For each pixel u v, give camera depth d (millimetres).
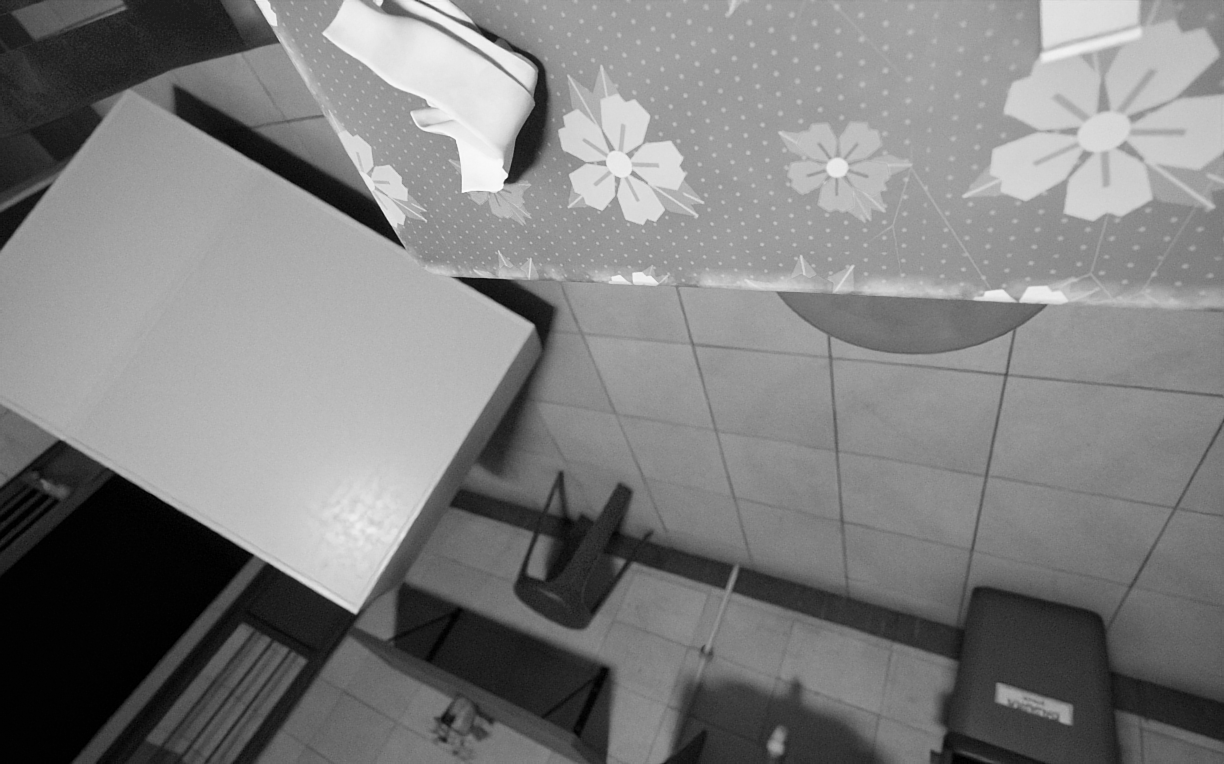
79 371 1394
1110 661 1695
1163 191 212
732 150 271
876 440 1466
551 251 368
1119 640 1611
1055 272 248
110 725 2341
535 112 301
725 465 1828
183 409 1396
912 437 1407
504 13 270
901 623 1976
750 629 2101
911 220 258
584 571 2055
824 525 1825
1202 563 1303
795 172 265
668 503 2152
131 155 1464
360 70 330
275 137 1625
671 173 293
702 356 1519
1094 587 1505
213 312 1428
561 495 2503
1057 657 1516
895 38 214
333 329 1439
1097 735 1381
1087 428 1186
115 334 1409
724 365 1508
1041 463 1298
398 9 280
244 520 1373
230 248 1449
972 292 270
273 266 1449
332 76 342
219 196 1463
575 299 1572
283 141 1623
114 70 657
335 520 1384
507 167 299
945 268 267
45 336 1399
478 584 2552
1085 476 1272
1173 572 1358
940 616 1911
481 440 1656
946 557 1678
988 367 1184
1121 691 1692
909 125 232
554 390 1938
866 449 1504
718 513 2050
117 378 1397
